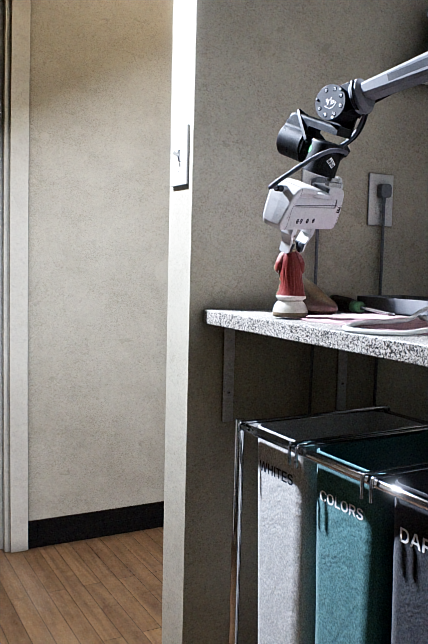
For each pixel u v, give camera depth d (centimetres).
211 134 137.0
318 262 151.7
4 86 228.5
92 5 239.2
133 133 250.3
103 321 251.1
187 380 139.3
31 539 245.1
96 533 256.5
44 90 234.2
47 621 196.1
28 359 239.6
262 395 147.9
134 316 256.6
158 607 206.1
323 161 113.5
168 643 149.9
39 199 236.6
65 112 238.2
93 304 248.8
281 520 125.5
